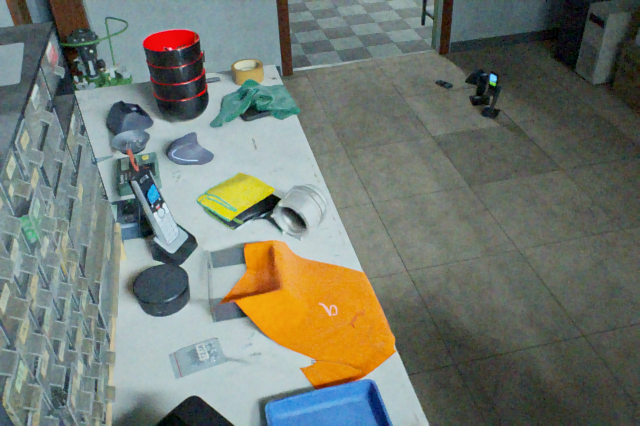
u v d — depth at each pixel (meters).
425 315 2.119
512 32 3.912
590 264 2.286
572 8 3.484
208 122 1.738
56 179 0.827
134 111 1.769
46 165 0.857
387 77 3.646
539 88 3.448
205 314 1.142
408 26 4.288
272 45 3.600
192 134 1.538
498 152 2.933
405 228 2.503
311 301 1.152
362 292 1.165
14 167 0.664
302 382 1.010
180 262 1.250
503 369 1.923
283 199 1.268
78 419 0.742
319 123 3.236
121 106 1.700
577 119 3.150
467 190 2.696
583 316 2.083
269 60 3.650
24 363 0.593
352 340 1.072
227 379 1.022
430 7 4.576
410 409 0.960
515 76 3.582
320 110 3.351
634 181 2.695
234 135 1.672
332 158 2.954
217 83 1.941
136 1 3.282
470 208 2.592
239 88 1.899
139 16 3.331
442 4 3.694
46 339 0.694
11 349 0.563
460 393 1.859
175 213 1.399
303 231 1.300
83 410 0.800
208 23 3.439
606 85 3.440
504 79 3.556
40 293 0.696
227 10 3.420
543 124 3.125
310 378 1.013
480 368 1.930
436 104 3.349
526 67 3.673
